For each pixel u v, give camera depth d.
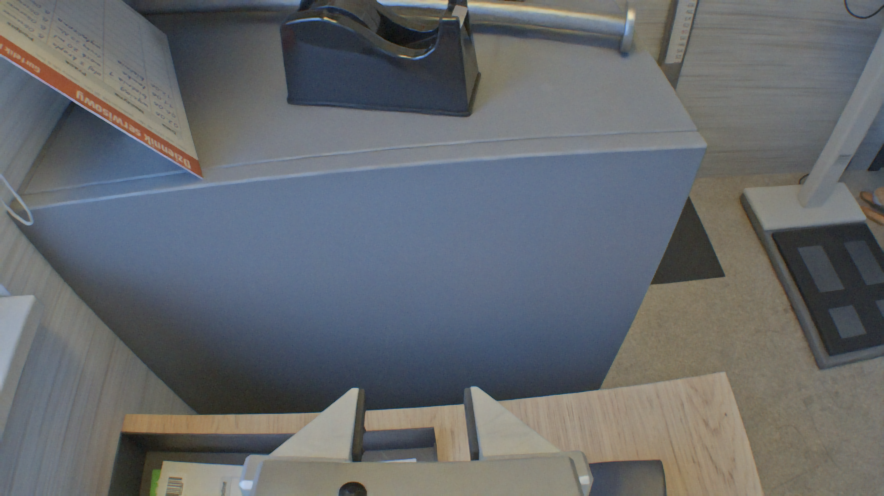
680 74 1.426
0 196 0.378
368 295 0.536
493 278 0.523
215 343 0.603
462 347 0.631
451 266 0.504
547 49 0.493
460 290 0.536
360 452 0.150
